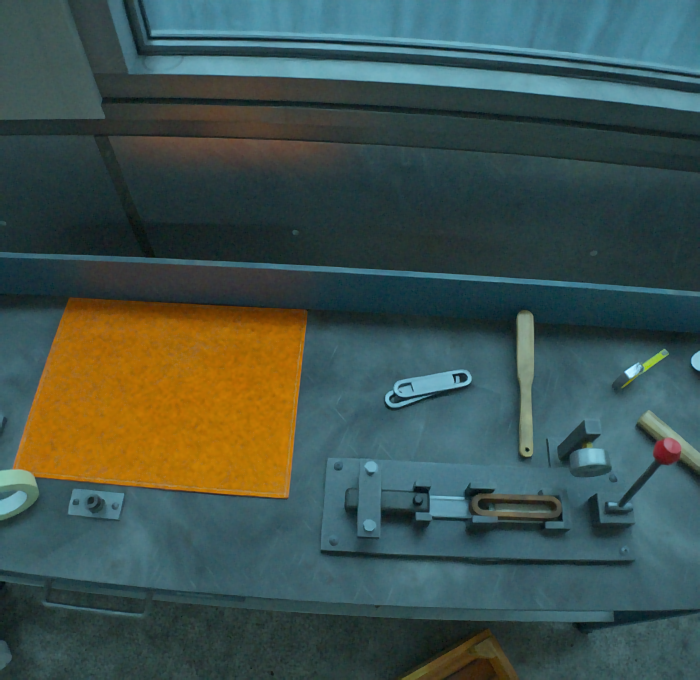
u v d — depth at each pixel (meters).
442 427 0.973
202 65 0.833
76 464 0.910
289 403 0.981
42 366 1.003
